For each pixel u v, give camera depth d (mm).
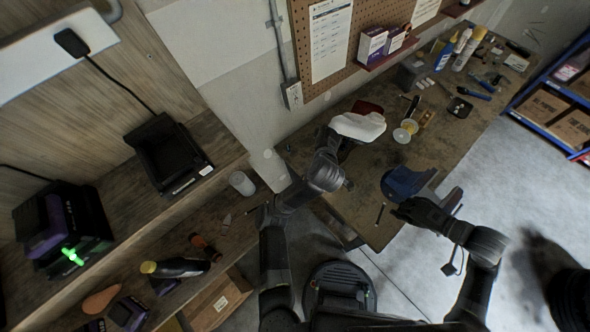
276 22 465
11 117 259
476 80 1032
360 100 971
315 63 655
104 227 353
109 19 261
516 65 1104
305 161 826
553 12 1528
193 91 447
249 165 810
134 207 388
